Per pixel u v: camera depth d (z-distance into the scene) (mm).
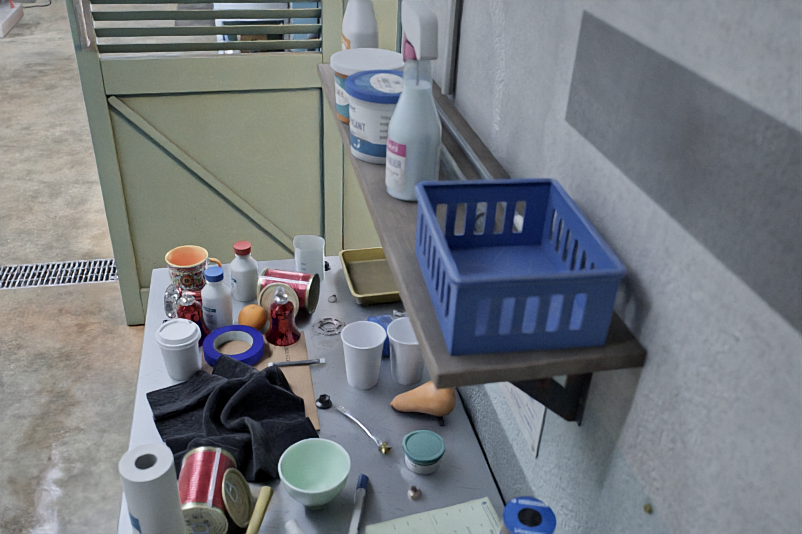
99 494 2240
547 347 732
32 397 2586
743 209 580
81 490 2249
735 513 619
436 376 697
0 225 3602
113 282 3222
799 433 538
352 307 1648
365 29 1312
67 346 2834
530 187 860
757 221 565
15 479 2274
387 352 1494
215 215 2804
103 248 3461
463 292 680
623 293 779
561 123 898
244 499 1155
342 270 1778
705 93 617
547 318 712
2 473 2292
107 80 2435
